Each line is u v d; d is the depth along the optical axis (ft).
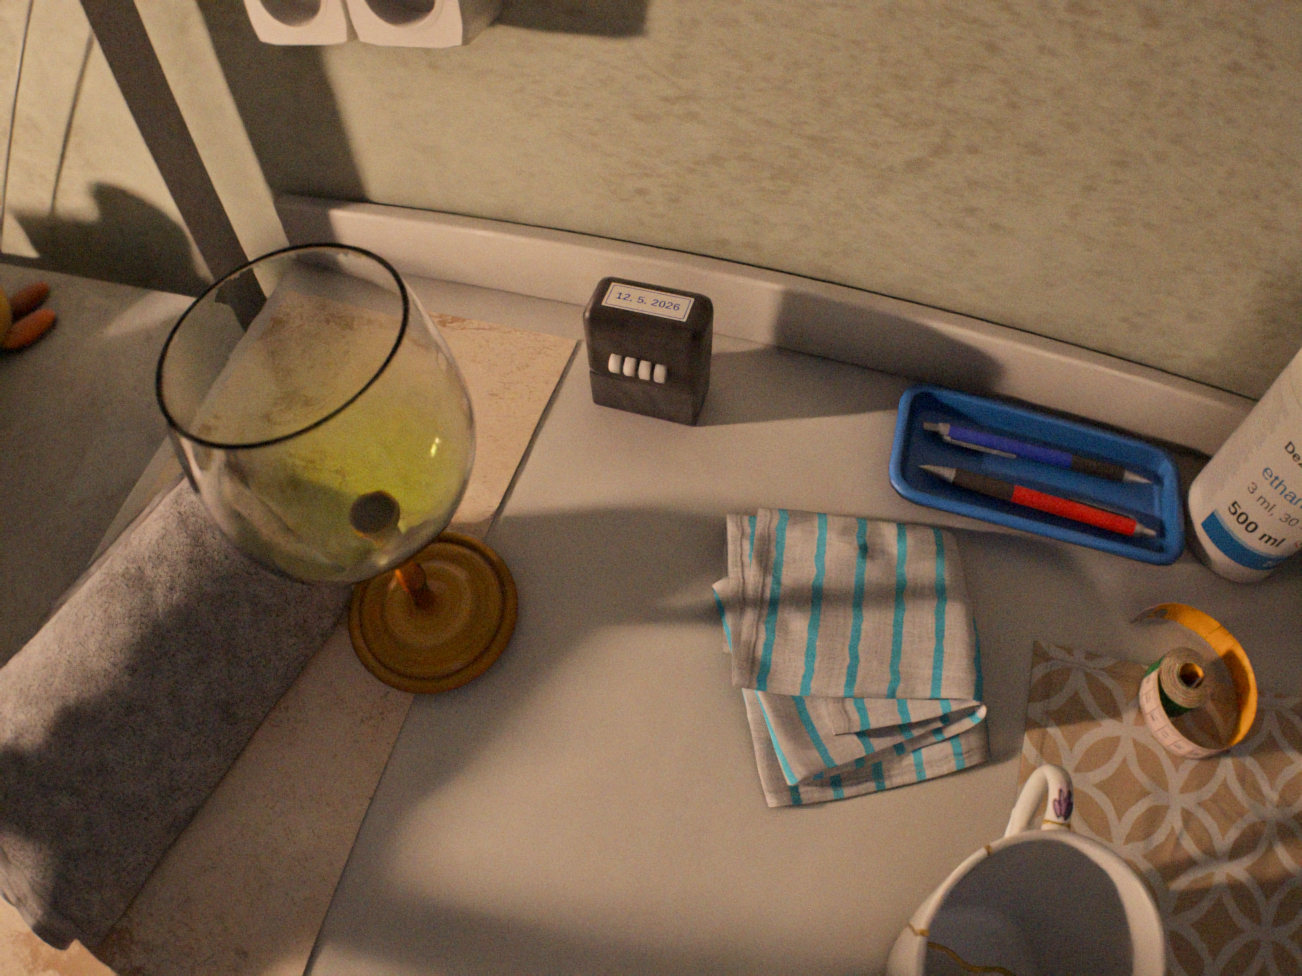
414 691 1.200
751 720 1.183
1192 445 1.437
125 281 2.164
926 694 1.149
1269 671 1.214
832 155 1.254
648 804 1.137
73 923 0.914
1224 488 1.227
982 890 0.957
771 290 1.475
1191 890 1.024
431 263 1.671
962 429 1.441
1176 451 1.470
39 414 1.707
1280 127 0.926
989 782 1.142
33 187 1.880
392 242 1.646
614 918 1.048
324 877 1.061
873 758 1.152
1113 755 1.151
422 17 1.107
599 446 1.474
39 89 1.540
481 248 1.593
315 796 1.127
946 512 1.398
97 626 1.062
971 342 1.426
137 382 1.752
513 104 1.336
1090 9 0.910
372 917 1.037
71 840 0.943
